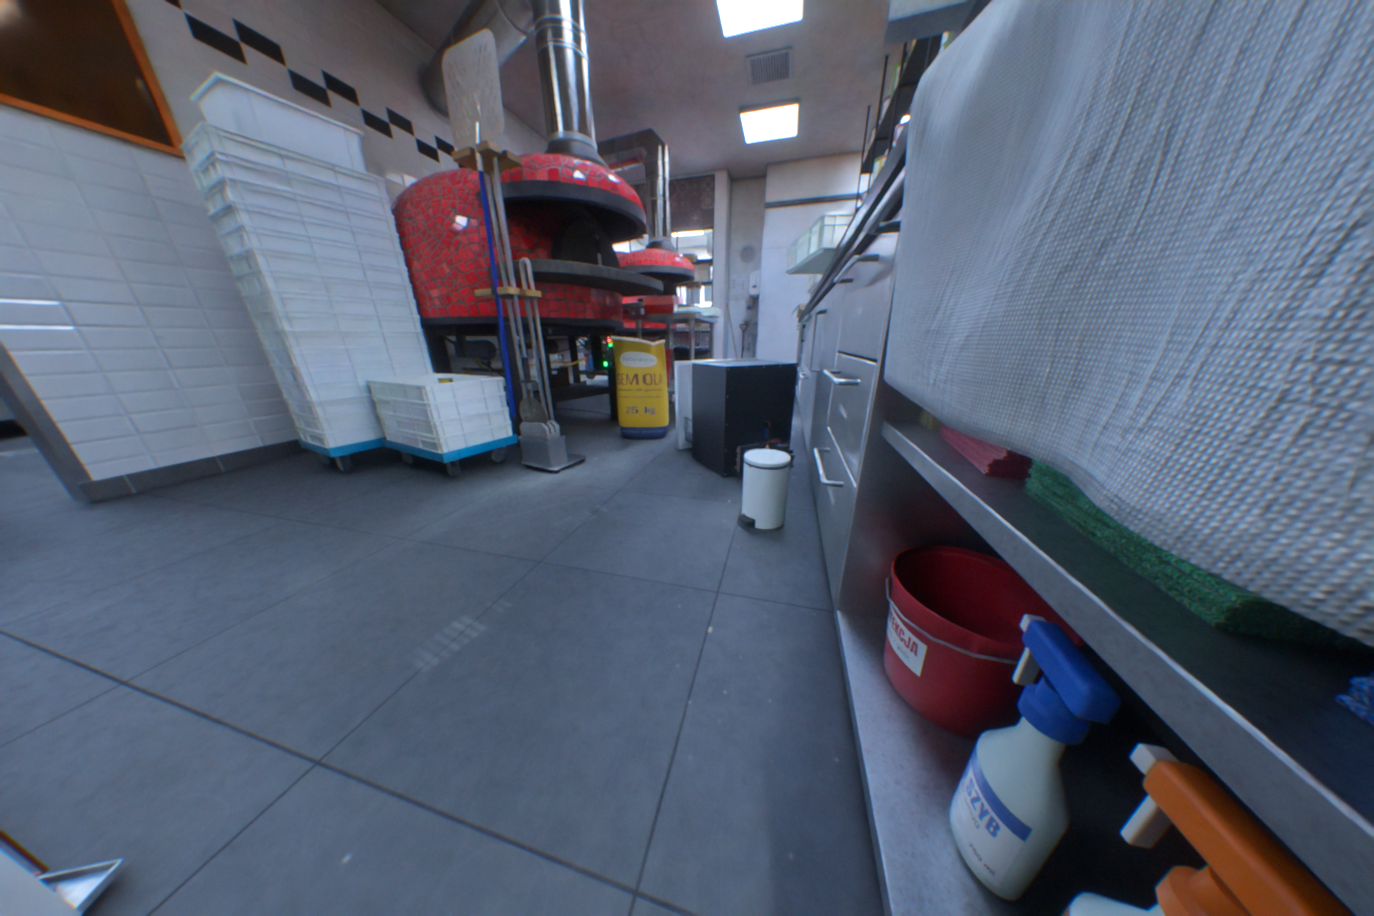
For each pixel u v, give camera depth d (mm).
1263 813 114
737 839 506
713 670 764
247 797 558
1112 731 490
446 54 1459
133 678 760
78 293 1545
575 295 2260
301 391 1775
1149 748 230
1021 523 249
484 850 497
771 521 1304
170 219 1756
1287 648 148
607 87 3373
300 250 1628
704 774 582
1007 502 281
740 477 1757
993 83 132
